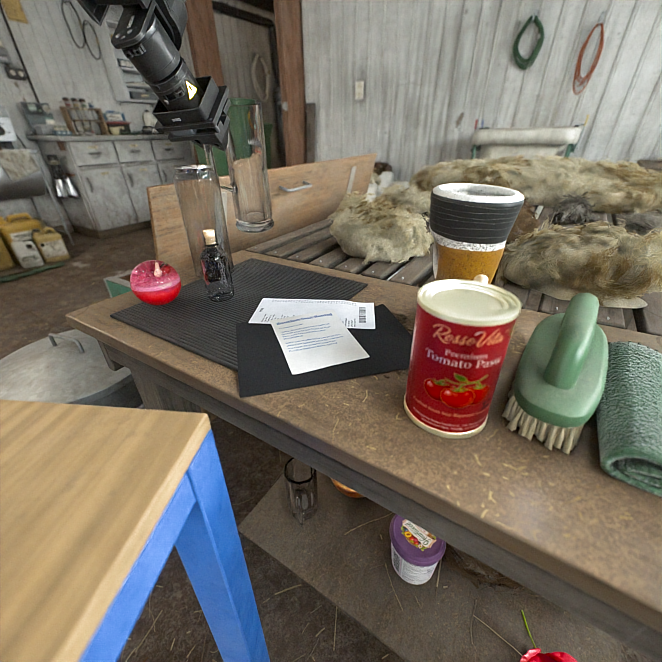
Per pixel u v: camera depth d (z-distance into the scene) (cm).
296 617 86.4
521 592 73.1
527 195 105.7
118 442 24.3
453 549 70.7
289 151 334.1
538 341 33.0
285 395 33.9
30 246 309.5
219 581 32.5
